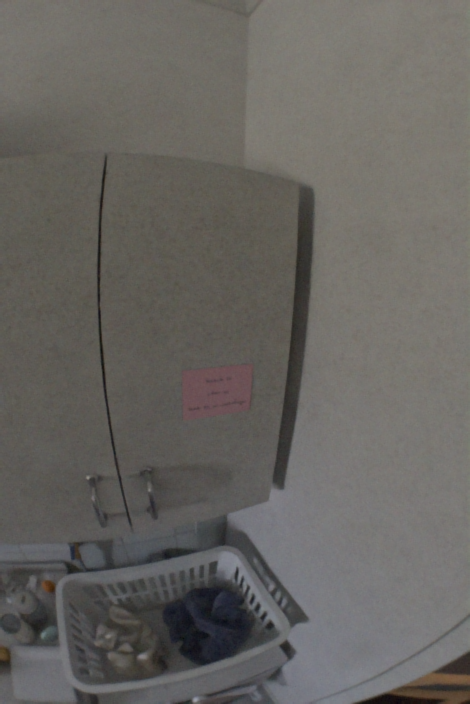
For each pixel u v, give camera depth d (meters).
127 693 0.338
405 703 0.403
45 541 0.383
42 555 0.686
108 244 0.327
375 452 0.374
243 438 0.500
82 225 0.305
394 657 0.242
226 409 0.466
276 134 0.511
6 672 0.233
